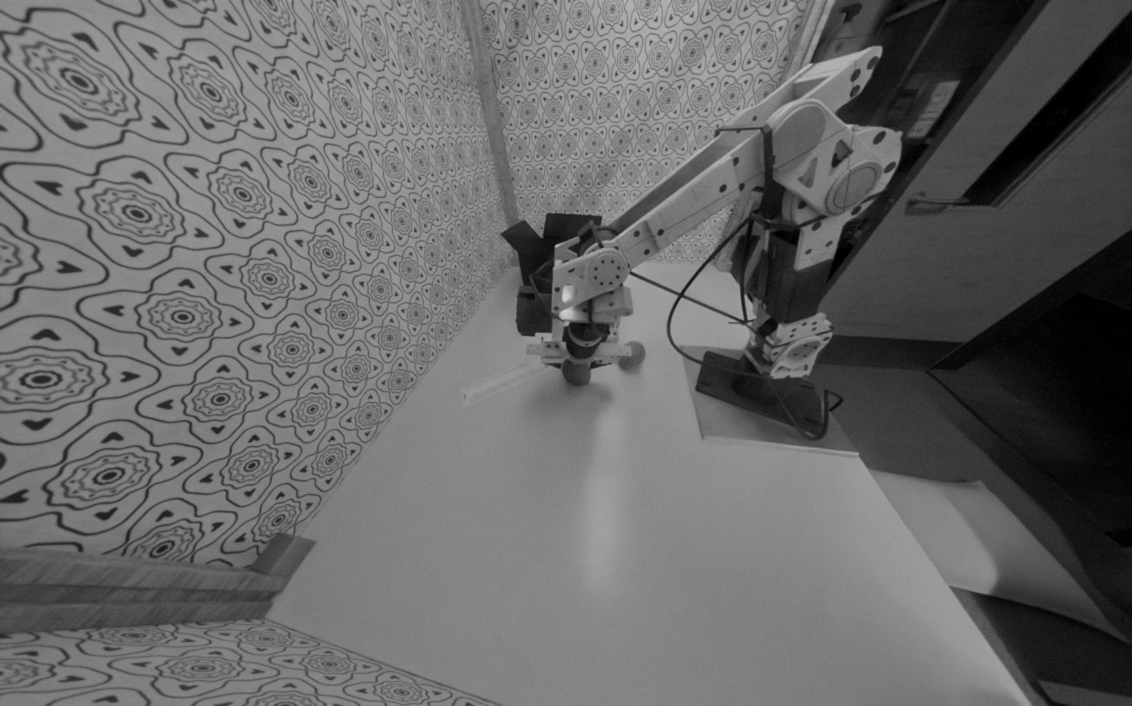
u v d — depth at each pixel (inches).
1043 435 48.52
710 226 33.90
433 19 19.94
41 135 6.56
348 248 15.17
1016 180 36.83
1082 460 44.57
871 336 58.05
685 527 13.08
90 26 7.05
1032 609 31.51
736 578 11.43
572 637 10.34
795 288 11.24
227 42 9.66
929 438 49.64
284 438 12.68
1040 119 42.64
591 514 13.80
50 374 6.94
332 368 14.81
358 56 14.62
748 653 9.72
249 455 11.38
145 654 6.70
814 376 63.61
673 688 9.19
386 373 18.66
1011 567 30.98
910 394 57.78
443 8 20.87
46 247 6.76
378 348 17.83
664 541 12.68
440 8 20.55
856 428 52.30
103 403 7.77
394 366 19.35
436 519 13.95
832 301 53.92
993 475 43.76
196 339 9.60
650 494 14.39
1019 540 32.49
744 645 9.88
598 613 10.84
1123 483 41.37
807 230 9.55
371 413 17.64
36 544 6.87
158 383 8.79
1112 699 22.68
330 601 11.49
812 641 9.83
